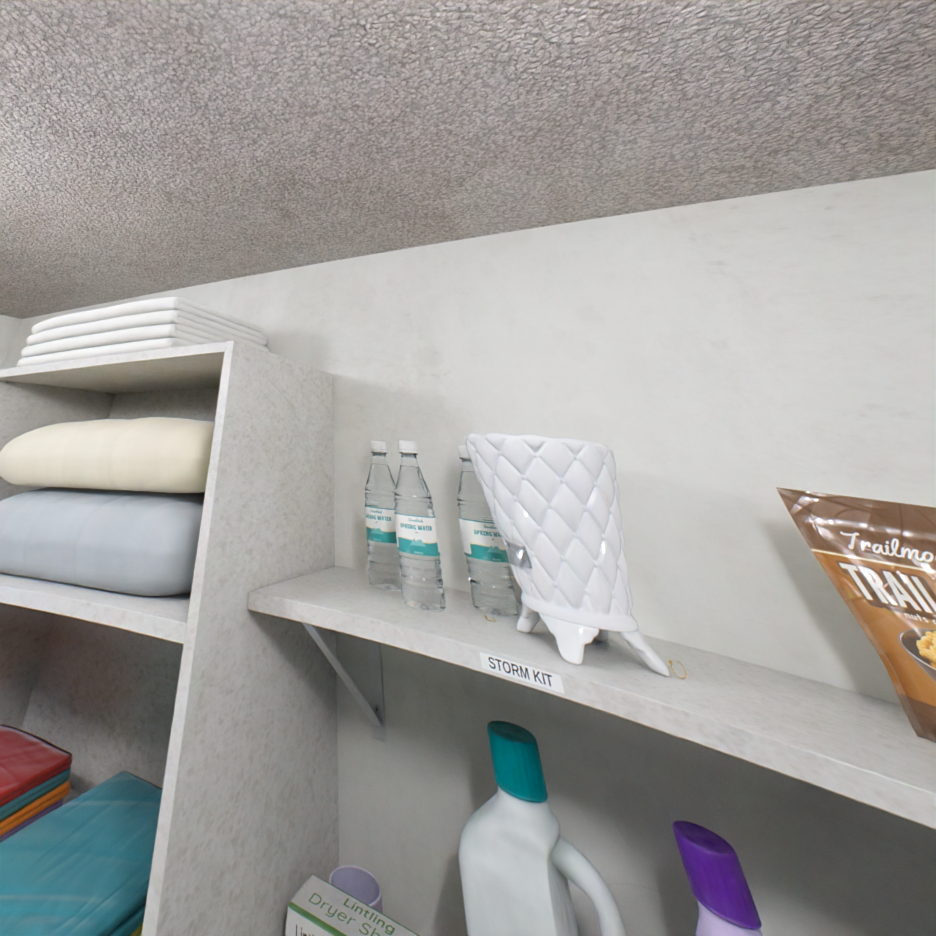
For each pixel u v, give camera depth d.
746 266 0.861
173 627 0.682
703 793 0.663
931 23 0.583
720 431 0.782
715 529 0.742
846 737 0.509
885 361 0.744
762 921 0.618
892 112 0.708
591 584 0.607
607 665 0.587
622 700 0.523
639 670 0.587
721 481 0.759
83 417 1.388
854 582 0.590
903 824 0.603
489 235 1.110
